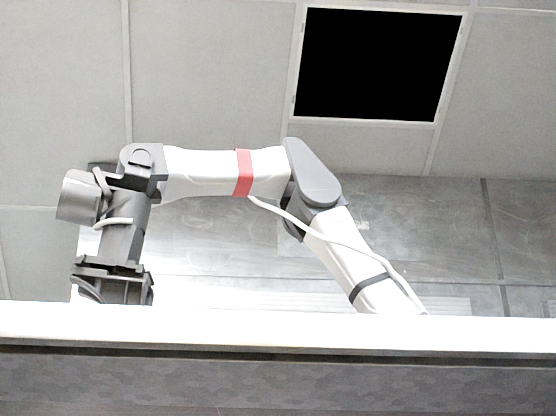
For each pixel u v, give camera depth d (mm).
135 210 1419
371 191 4385
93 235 4137
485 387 1151
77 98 4098
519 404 1182
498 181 4471
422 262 4170
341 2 3738
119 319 1077
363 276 1448
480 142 4315
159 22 3809
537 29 3850
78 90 4065
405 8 3761
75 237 4773
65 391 1147
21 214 4643
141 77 4016
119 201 1418
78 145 4303
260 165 1526
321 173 1520
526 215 4363
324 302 4011
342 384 1141
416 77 4023
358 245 1481
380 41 3881
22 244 4809
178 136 4269
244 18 3799
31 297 5135
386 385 1144
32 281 5032
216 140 4289
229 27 3831
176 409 1236
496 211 4365
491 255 4217
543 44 3907
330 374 1124
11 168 4406
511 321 1110
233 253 4132
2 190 4514
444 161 4403
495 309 4051
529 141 4314
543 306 4068
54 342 1061
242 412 1243
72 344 1064
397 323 1098
